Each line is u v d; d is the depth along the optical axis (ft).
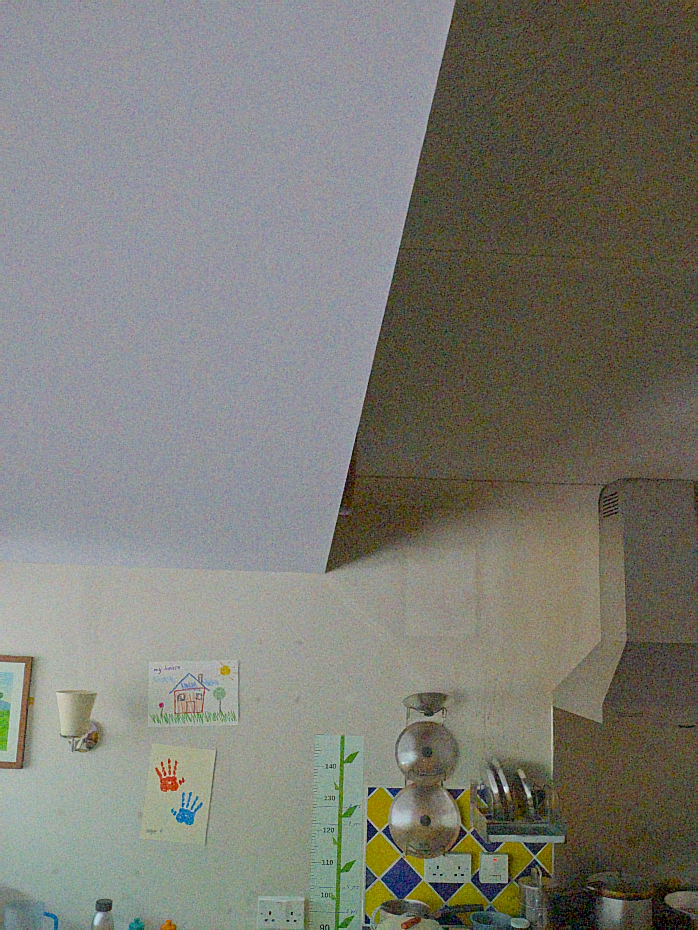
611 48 2.235
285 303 1.336
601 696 7.542
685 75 2.331
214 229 1.086
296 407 1.992
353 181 0.956
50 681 8.724
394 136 0.863
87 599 8.911
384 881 8.437
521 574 9.156
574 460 7.857
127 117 0.842
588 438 6.925
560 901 7.605
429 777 8.524
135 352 1.609
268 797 8.582
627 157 2.763
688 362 4.872
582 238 3.361
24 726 8.566
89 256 1.179
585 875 8.516
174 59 0.750
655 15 2.102
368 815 8.561
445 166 2.864
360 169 0.930
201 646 8.862
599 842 8.587
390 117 0.830
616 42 2.210
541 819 8.622
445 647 8.965
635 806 8.674
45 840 8.405
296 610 8.980
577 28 2.164
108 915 8.035
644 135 2.633
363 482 9.139
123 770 8.576
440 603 9.057
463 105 2.517
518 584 9.133
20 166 0.940
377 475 8.998
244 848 8.472
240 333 1.484
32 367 1.728
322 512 3.921
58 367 1.723
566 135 2.652
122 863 8.392
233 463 2.743
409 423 6.605
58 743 8.602
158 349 1.587
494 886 8.469
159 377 1.775
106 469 2.936
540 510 9.309
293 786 8.614
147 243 1.132
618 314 4.165
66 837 8.420
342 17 0.691
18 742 8.531
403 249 3.521
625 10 2.090
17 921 7.886
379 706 8.813
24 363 1.701
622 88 2.403
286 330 1.461
